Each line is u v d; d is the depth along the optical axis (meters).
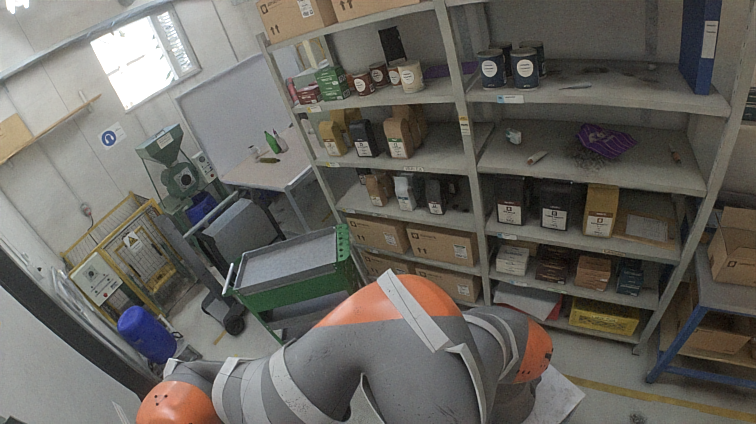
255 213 2.764
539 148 1.366
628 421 1.304
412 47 1.690
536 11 1.238
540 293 1.838
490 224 1.632
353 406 1.910
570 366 1.684
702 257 1.044
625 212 1.390
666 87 0.868
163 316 2.907
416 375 0.311
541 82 1.129
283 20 1.412
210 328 2.785
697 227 0.957
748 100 0.826
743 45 0.566
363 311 0.369
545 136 1.429
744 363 1.065
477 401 0.313
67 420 0.449
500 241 2.302
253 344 2.518
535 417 0.828
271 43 1.553
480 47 1.500
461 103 1.236
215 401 0.372
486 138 1.612
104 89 2.800
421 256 2.076
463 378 0.312
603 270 1.417
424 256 2.060
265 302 1.997
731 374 1.198
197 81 3.748
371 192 1.971
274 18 1.429
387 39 1.531
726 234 0.959
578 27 1.181
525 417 0.828
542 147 1.365
